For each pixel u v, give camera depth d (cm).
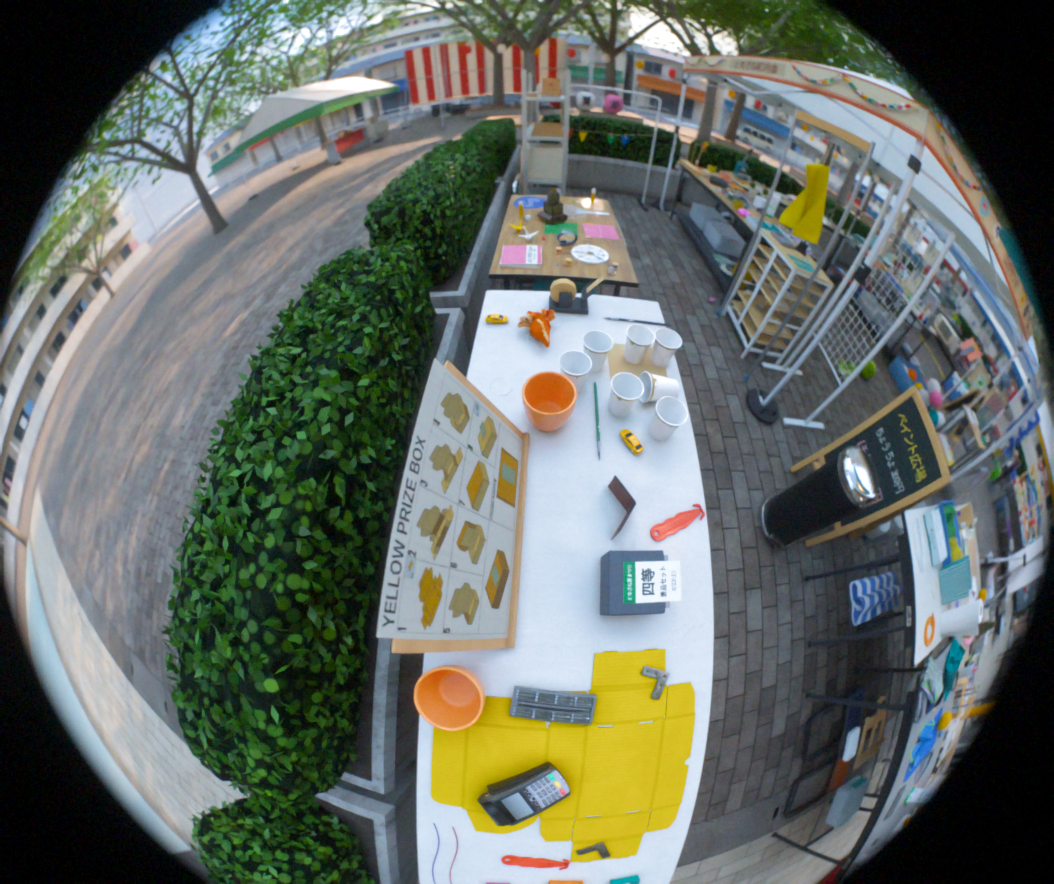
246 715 30.6
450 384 54.7
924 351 223.7
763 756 76.4
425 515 44.4
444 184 115.3
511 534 63.4
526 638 56.3
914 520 58.3
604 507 68.4
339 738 51.2
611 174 296.9
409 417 106.9
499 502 61.8
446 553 46.5
